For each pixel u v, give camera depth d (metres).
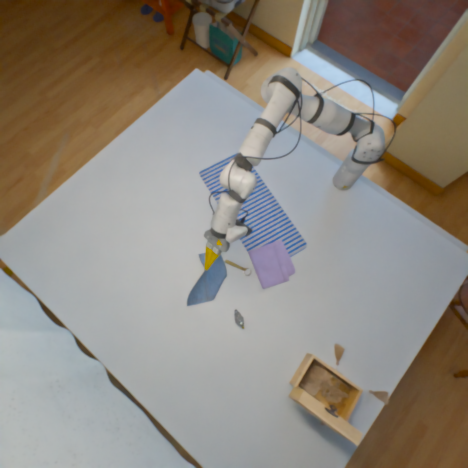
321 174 1.391
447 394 1.825
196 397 1.109
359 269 1.256
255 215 1.326
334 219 1.324
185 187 1.371
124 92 2.514
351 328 1.184
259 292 1.226
